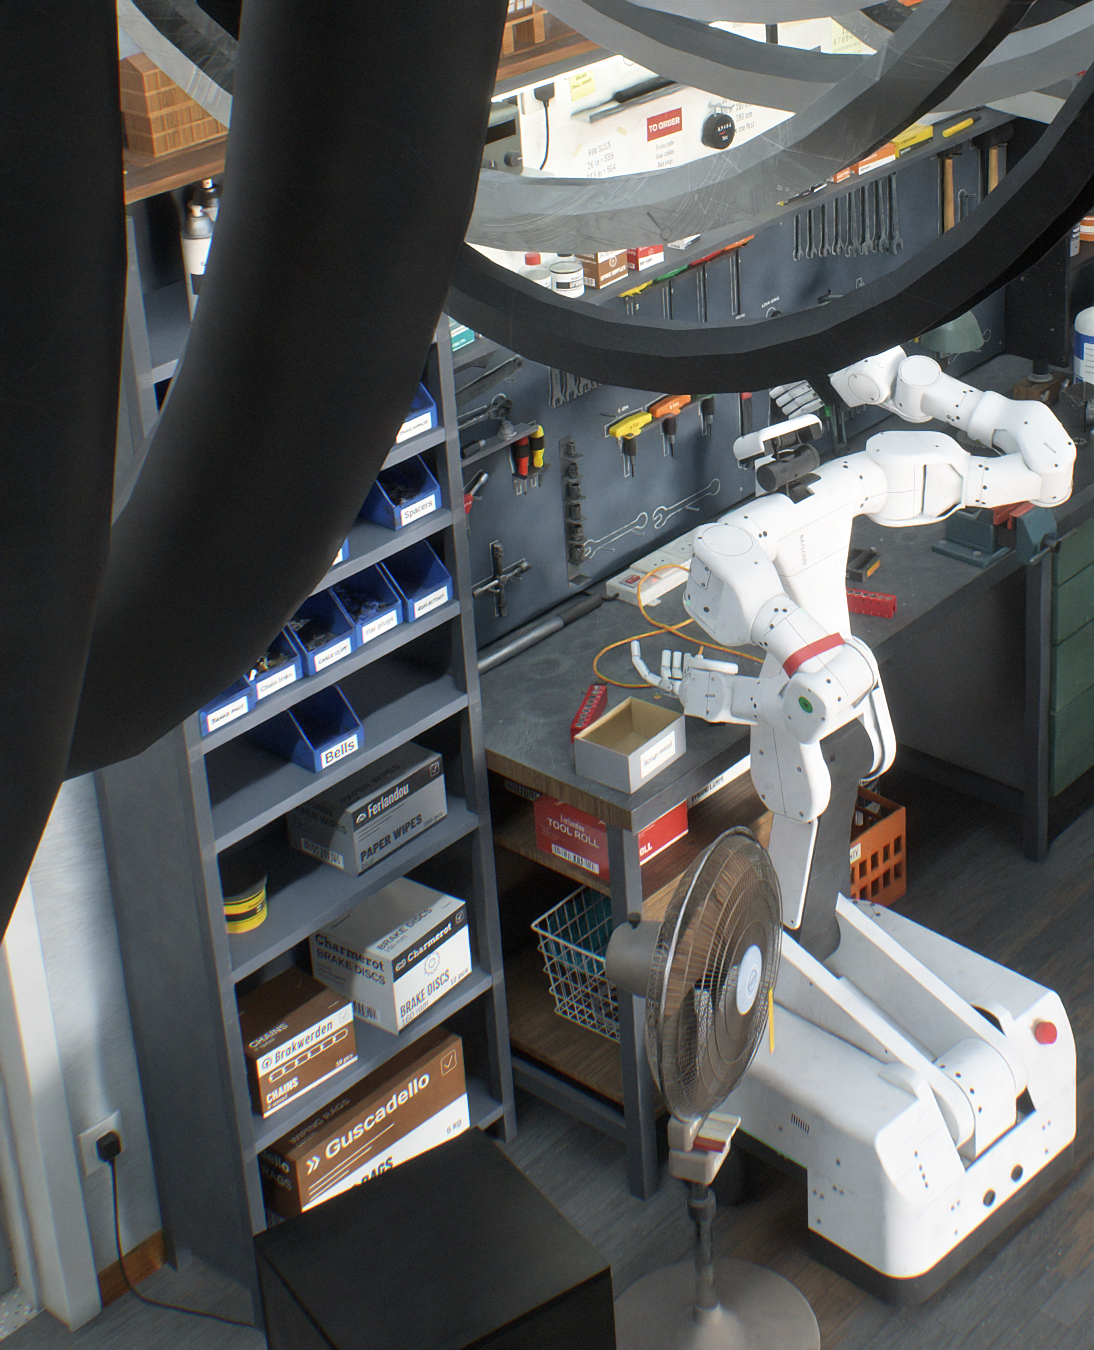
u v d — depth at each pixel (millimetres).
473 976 4398
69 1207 4059
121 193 323
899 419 5527
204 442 443
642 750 4110
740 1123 4212
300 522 455
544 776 4175
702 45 1002
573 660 4536
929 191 5459
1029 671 5179
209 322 432
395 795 4142
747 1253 4260
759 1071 4145
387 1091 4246
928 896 5233
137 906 3941
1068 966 4994
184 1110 4054
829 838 4211
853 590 4690
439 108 401
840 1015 4199
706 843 4351
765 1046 4197
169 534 461
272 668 3850
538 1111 4621
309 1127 4164
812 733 3746
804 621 3753
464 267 934
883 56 719
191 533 459
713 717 3934
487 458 4469
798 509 3989
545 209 820
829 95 737
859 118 726
